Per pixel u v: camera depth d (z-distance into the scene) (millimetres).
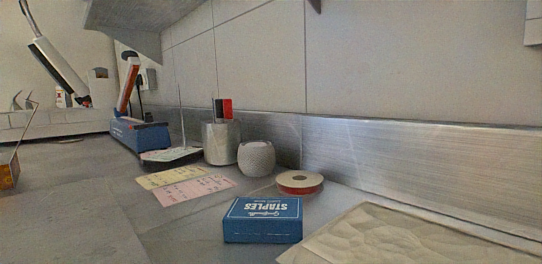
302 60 397
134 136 580
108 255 209
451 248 195
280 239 222
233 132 465
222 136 454
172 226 259
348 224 237
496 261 178
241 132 494
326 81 368
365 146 319
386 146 298
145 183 389
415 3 265
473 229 234
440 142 254
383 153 302
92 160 547
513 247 194
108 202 316
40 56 817
